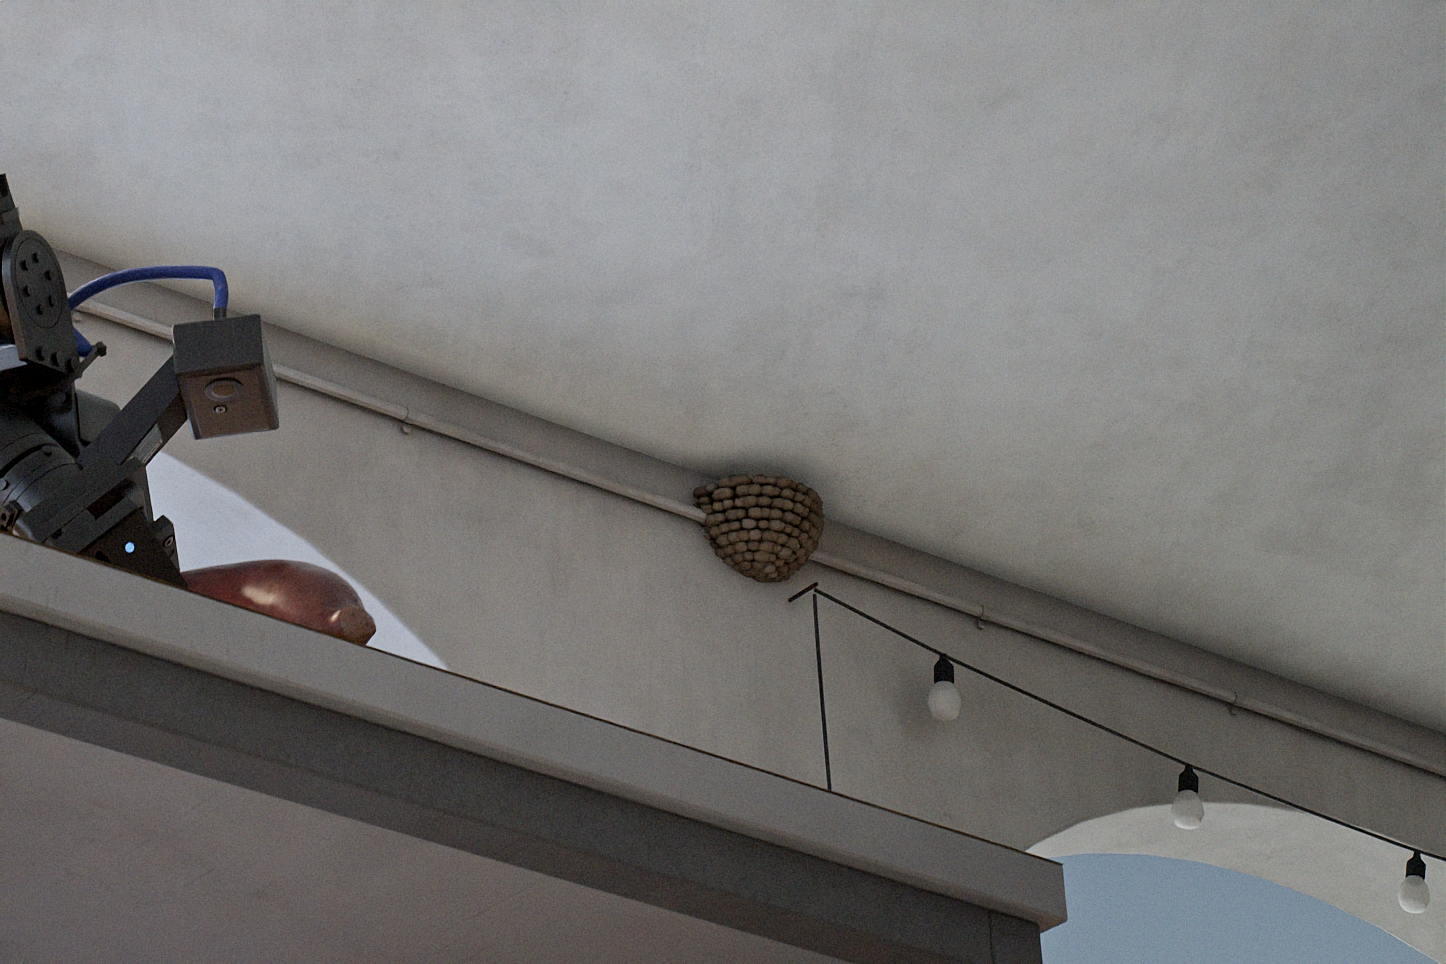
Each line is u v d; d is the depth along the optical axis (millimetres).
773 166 3806
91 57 3676
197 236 3958
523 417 4259
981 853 1630
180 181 3866
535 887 1625
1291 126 3714
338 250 3973
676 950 1684
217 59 3672
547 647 4087
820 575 4402
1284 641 4712
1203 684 4674
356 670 1477
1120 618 4671
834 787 4226
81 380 3910
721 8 3571
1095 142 3750
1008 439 4283
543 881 1619
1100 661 4610
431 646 3992
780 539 4298
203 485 3954
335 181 3856
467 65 3667
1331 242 3898
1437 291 3975
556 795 1516
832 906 1573
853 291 4013
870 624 4406
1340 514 4415
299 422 4056
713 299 4036
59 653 1408
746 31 3603
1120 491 4383
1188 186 3814
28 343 1708
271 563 1609
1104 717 4558
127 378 3948
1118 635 4657
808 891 1570
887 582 4443
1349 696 4845
